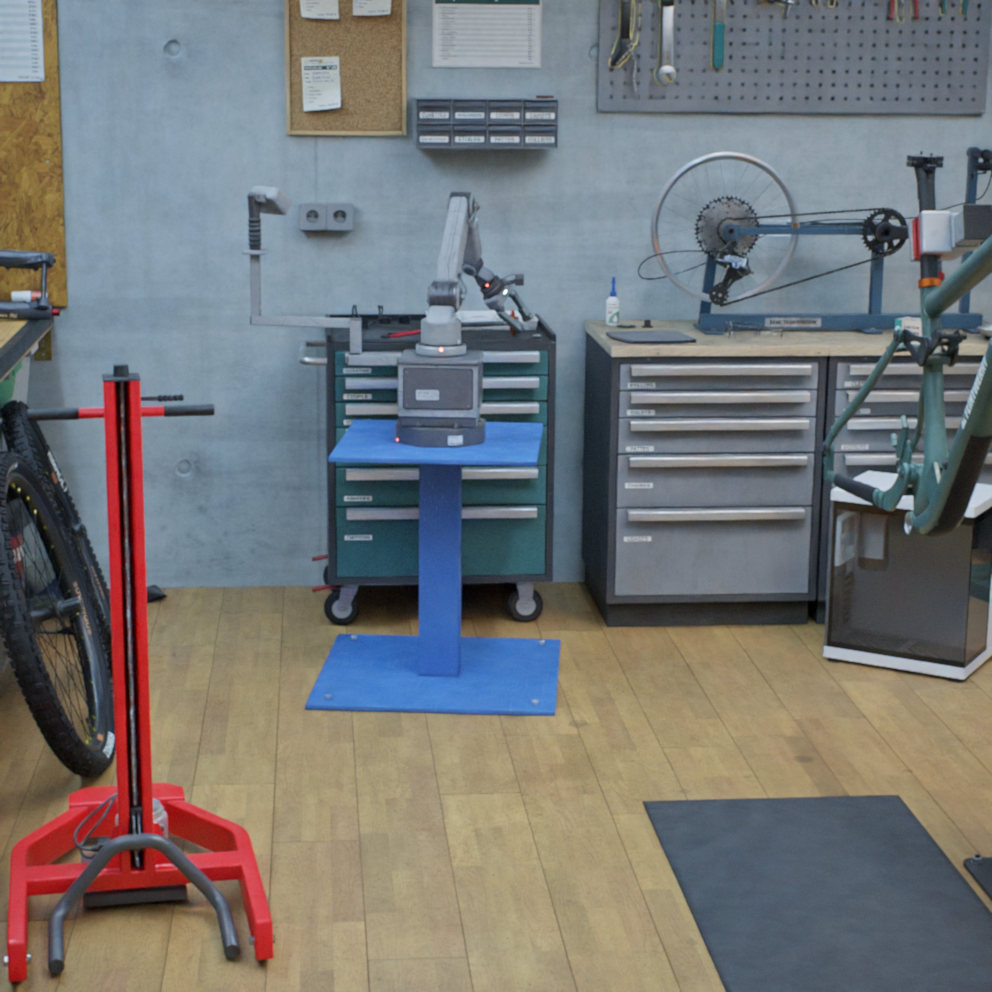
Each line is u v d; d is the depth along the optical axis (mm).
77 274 5690
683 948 3566
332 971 3464
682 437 5408
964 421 3263
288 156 5670
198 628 5503
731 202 5515
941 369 3501
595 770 4445
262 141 5654
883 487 5201
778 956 3528
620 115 5729
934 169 3511
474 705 4837
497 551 5497
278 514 5898
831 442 3880
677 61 5693
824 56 5728
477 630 5510
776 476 5456
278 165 5673
